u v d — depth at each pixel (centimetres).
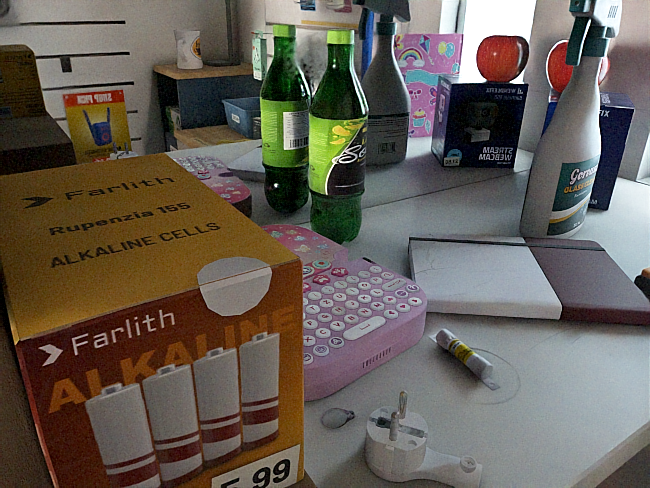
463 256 53.0
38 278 12.5
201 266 13.0
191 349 12.6
